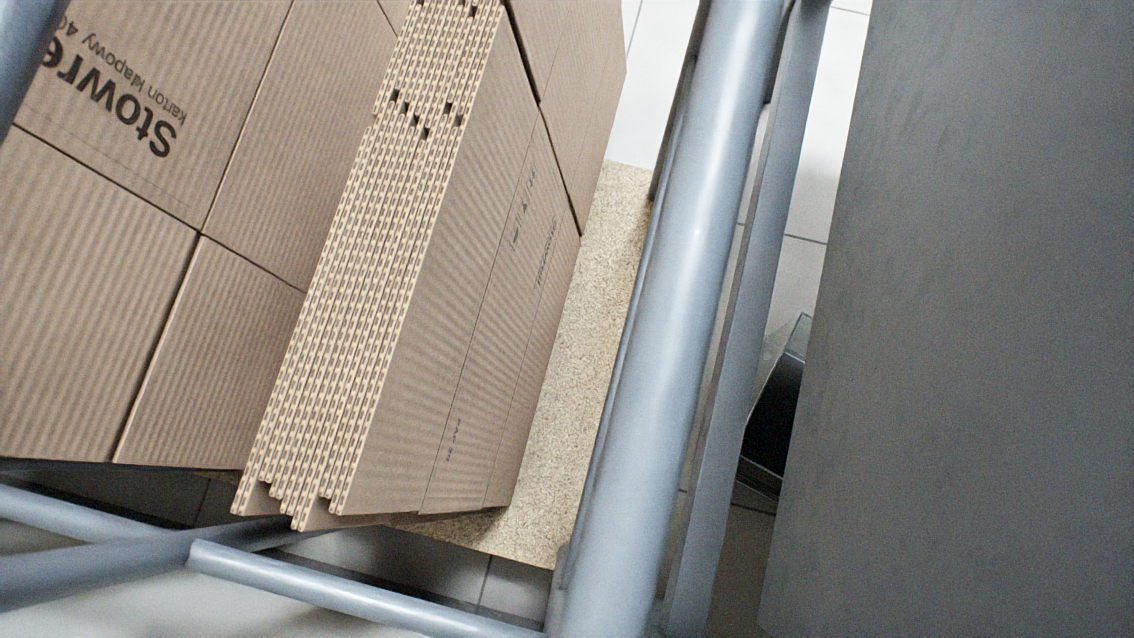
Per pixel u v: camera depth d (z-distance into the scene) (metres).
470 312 0.435
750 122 0.154
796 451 0.441
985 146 0.291
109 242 0.359
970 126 0.310
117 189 0.356
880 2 0.509
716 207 0.148
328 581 0.295
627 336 0.441
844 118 0.843
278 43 0.453
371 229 0.350
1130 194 0.197
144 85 0.359
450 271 0.387
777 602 0.405
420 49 0.373
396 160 0.359
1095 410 0.190
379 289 0.344
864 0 0.879
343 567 0.728
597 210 0.744
